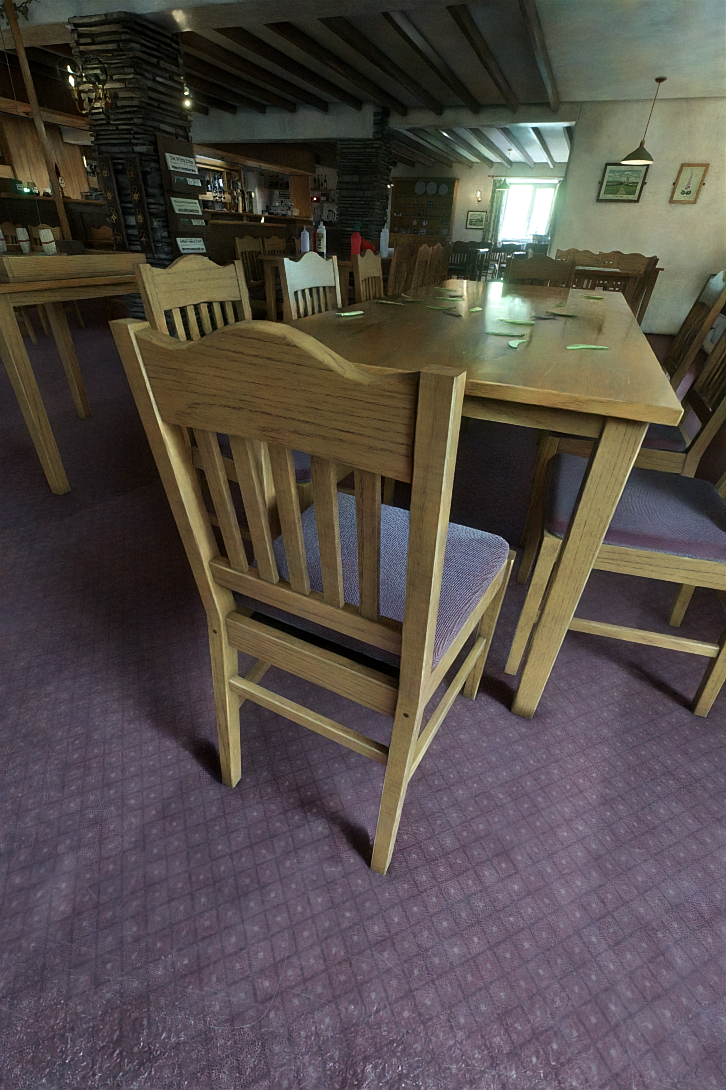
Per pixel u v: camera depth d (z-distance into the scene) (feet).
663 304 18.956
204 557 2.142
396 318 4.019
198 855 2.728
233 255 15.296
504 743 3.414
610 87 15.316
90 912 2.484
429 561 1.505
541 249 24.542
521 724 3.554
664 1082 2.064
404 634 1.786
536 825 2.945
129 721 3.438
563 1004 2.261
